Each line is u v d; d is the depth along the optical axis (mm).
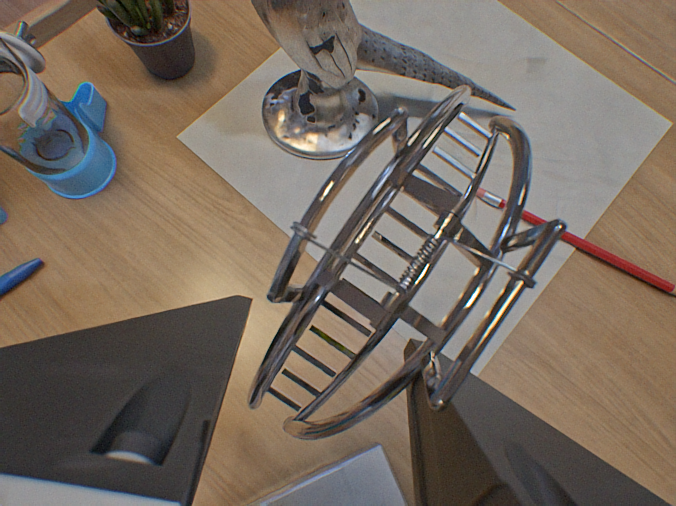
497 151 334
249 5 361
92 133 293
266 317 293
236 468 268
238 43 351
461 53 357
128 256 300
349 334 293
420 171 105
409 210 318
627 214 326
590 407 287
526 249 314
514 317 300
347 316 102
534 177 330
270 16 223
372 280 302
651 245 320
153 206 310
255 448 271
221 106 334
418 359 81
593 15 374
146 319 76
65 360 58
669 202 330
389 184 80
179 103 334
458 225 74
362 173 324
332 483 253
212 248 304
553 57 360
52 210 306
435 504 77
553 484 64
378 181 79
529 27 367
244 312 93
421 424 91
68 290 292
